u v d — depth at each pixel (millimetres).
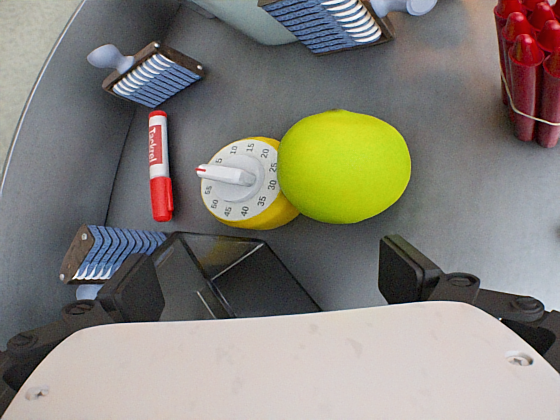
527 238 156
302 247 225
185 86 317
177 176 300
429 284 102
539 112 126
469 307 70
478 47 183
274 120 256
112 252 243
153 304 126
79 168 318
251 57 283
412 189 195
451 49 192
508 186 166
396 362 51
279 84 260
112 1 300
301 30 212
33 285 282
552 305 142
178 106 321
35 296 283
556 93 96
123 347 61
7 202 258
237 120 275
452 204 181
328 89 236
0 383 59
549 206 152
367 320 69
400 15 215
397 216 197
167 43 365
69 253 240
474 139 180
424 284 102
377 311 73
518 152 165
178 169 301
